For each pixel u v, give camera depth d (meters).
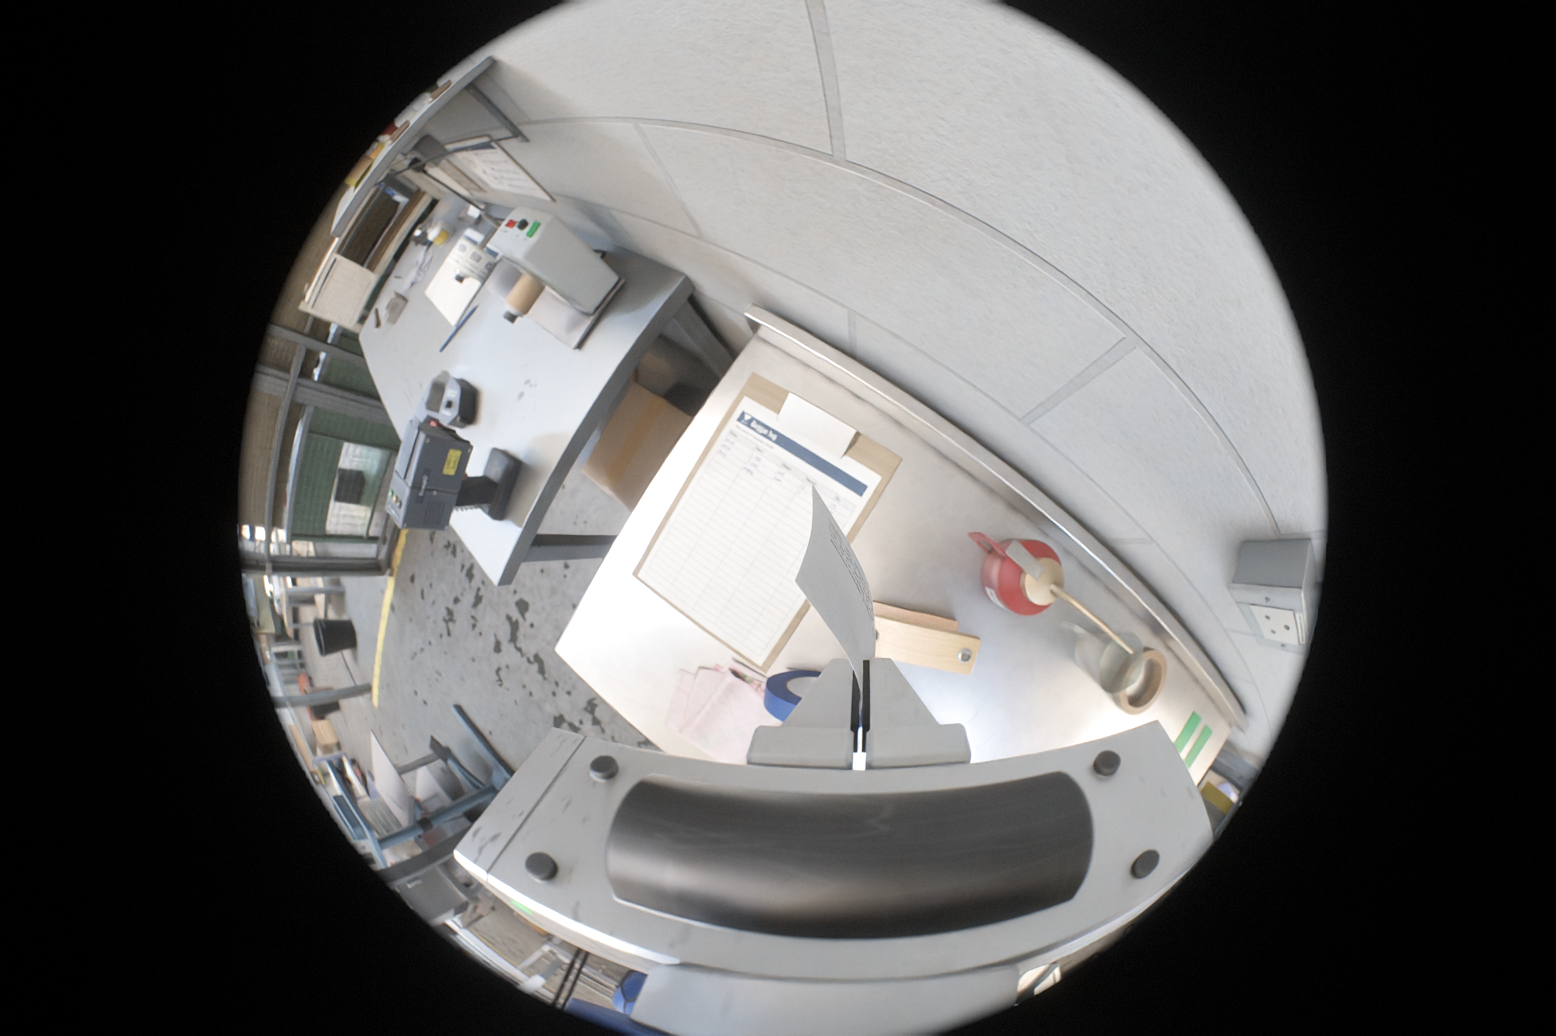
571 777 0.066
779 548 0.531
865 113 0.147
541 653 1.544
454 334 0.683
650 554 0.560
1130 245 0.116
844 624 0.115
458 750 1.637
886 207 0.218
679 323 0.673
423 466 0.419
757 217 0.319
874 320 0.383
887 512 0.515
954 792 0.050
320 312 0.596
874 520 0.517
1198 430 0.166
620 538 0.573
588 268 0.520
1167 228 0.088
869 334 0.420
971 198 0.167
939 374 0.397
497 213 0.710
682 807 0.050
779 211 0.292
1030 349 0.254
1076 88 0.059
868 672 0.115
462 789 1.632
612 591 0.570
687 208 0.367
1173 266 0.102
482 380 0.652
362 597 1.890
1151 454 0.231
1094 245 0.135
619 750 0.075
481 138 0.323
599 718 1.480
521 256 0.409
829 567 0.134
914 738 0.080
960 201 0.174
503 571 0.614
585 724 1.490
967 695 0.480
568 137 0.292
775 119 0.183
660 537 0.559
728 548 0.542
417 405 0.696
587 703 1.493
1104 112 0.060
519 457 0.617
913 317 0.331
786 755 0.080
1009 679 0.471
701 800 0.052
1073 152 0.095
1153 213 0.088
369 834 0.484
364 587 1.884
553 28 0.094
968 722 0.476
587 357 0.606
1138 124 0.051
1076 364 0.228
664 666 0.550
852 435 0.511
